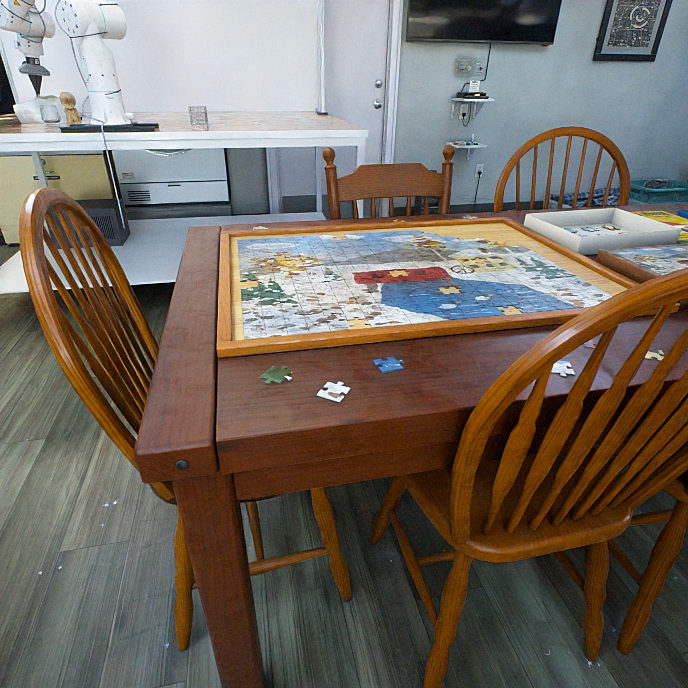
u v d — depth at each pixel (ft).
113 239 8.985
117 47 9.206
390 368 2.139
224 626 2.429
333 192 4.683
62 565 3.975
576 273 3.174
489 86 12.595
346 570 3.580
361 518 4.426
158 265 8.156
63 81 9.300
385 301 2.733
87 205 8.858
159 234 9.747
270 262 3.297
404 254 3.463
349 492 4.702
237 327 2.449
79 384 2.055
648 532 4.317
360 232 3.970
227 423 1.801
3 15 6.351
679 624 3.589
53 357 6.895
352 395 1.967
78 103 9.530
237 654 2.584
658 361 2.227
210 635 2.454
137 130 6.340
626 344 2.367
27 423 5.587
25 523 4.343
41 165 9.839
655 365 2.195
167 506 4.529
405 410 1.882
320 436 1.812
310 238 3.786
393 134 12.603
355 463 2.085
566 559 3.410
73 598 3.726
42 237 2.114
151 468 1.714
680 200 14.060
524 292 2.866
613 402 1.872
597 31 12.480
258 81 9.980
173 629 3.524
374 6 11.225
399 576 3.914
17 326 7.732
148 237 9.560
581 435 2.003
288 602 3.713
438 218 4.463
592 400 2.041
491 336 2.428
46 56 9.053
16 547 4.122
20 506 4.514
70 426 5.546
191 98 9.886
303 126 7.248
